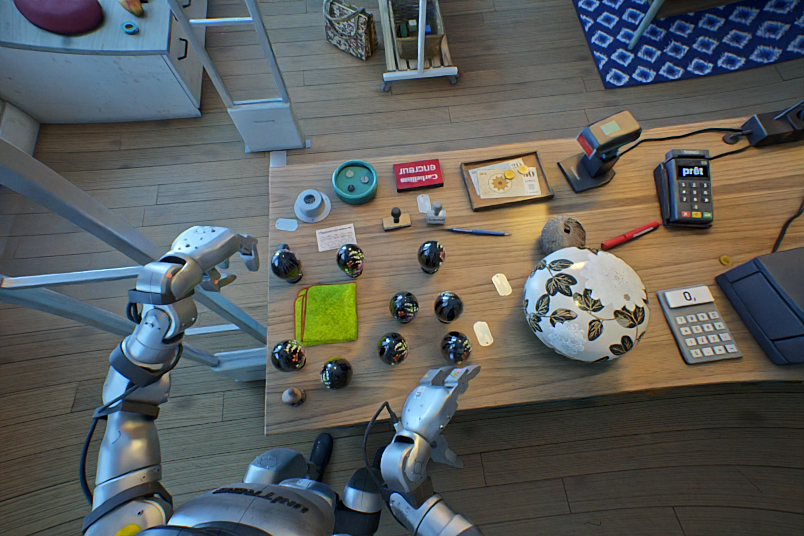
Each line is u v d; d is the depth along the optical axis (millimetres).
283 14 2545
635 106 2266
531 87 2323
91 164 2115
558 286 747
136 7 1902
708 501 1550
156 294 547
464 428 1633
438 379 721
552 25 2508
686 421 1648
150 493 569
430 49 2196
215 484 1560
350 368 748
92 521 545
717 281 886
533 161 1008
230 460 1591
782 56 2360
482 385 811
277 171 1006
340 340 840
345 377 731
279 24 2511
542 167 990
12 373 1726
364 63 2393
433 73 2233
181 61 2040
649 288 889
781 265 786
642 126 2213
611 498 1544
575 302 733
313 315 858
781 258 792
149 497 588
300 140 2098
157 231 1971
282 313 867
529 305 768
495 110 2260
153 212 2010
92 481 1574
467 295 883
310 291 879
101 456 581
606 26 2493
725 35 2438
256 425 1638
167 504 594
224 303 907
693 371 823
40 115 2160
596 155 871
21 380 1715
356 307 872
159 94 2081
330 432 1628
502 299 879
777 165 1008
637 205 969
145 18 1939
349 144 2173
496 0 2593
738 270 834
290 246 928
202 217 2001
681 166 934
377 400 799
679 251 923
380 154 2149
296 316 861
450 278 898
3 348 1764
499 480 1564
